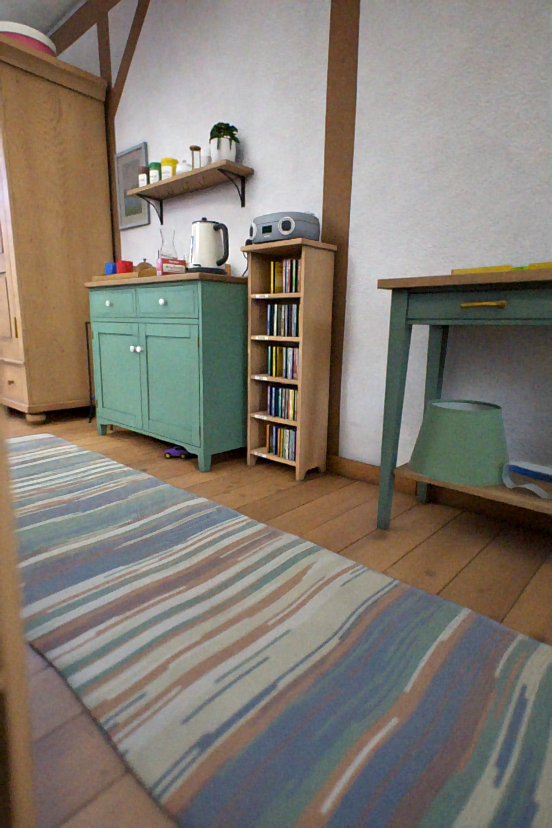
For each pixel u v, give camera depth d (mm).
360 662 870
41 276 2651
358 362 1835
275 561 1223
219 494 1707
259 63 1982
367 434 1850
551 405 1400
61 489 1720
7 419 2916
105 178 2845
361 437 1871
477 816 611
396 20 1572
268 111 1981
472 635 947
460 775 663
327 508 1595
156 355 2082
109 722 731
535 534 1431
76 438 2477
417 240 1612
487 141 1429
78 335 2851
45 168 2594
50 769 668
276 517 1514
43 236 2631
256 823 591
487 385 1515
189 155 2357
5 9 2944
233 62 2079
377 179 1684
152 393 2145
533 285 1086
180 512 1523
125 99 2662
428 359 1552
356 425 1880
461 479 1277
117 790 639
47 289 2684
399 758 684
